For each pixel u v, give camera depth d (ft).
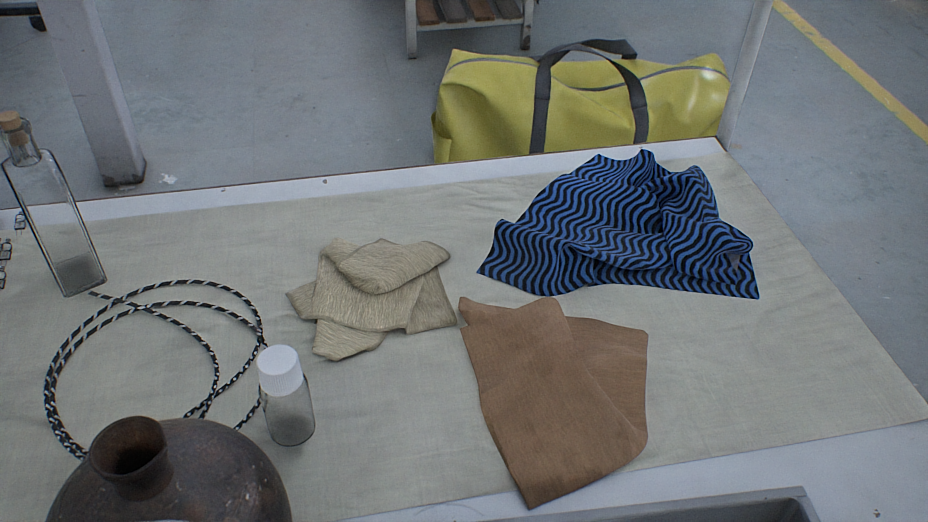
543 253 2.463
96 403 2.117
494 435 2.061
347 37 9.056
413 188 2.856
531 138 6.351
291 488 1.938
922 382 5.412
